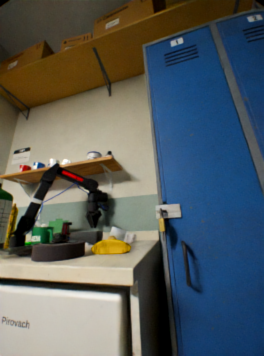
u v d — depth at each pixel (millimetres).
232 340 332
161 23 924
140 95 1179
